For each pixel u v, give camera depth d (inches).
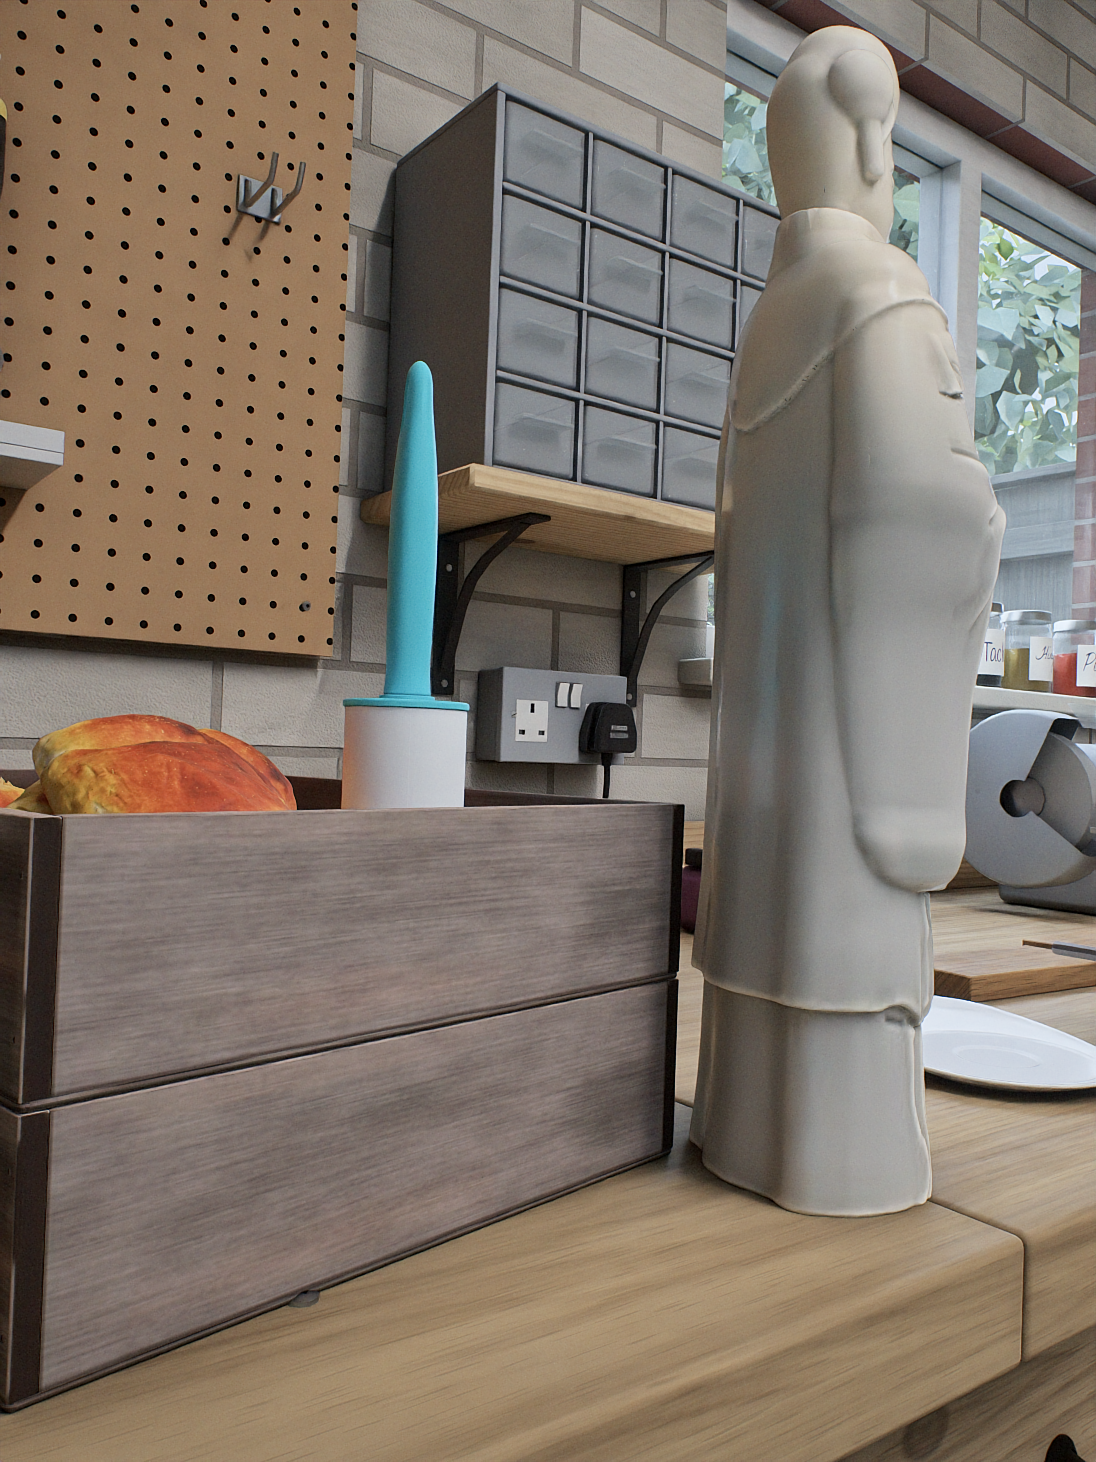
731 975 16.97
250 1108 12.35
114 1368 11.26
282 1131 12.65
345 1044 13.28
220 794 15.33
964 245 63.67
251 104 35.69
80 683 33.61
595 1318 12.72
